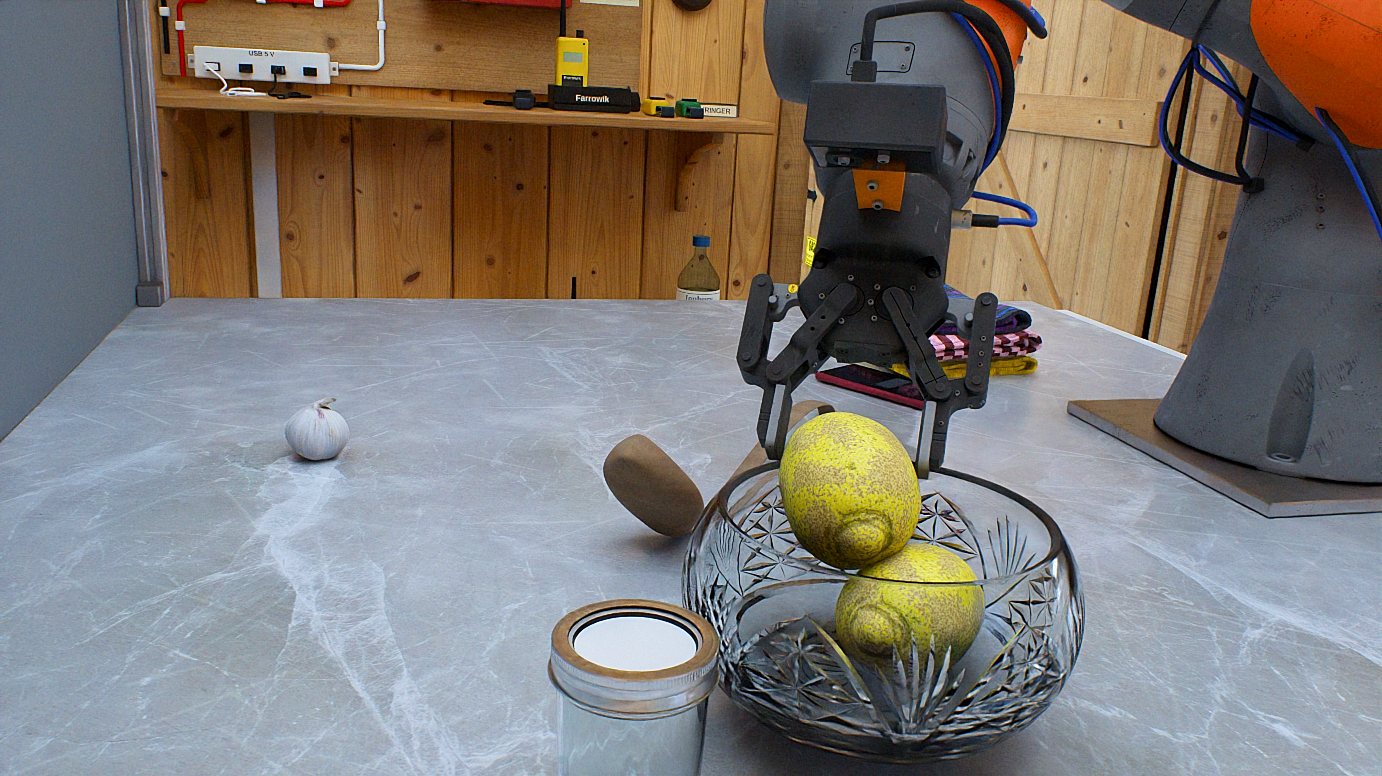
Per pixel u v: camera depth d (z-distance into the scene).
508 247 2.079
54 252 1.074
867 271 0.631
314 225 1.986
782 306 0.640
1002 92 0.648
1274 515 0.911
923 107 0.541
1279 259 0.986
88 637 0.628
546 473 0.919
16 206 0.968
